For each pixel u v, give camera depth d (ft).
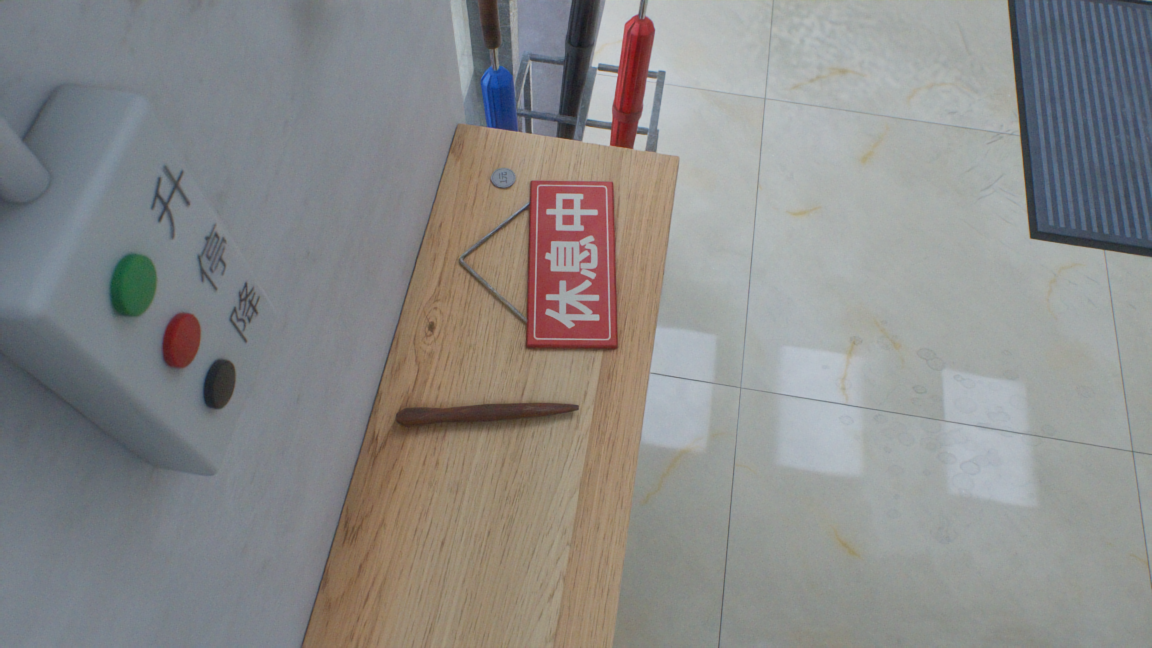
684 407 5.682
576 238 2.729
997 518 5.397
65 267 0.856
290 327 1.762
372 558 2.269
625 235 2.761
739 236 6.319
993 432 5.664
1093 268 6.280
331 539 2.283
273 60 1.490
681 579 5.168
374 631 2.185
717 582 5.166
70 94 0.941
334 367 2.081
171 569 1.417
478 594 2.235
